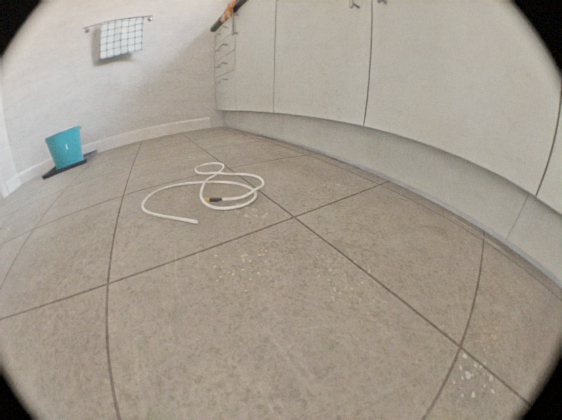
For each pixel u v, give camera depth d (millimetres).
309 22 493
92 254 239
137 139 1235
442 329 154
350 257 269
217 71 1273
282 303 205
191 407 103
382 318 182
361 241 300
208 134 1214
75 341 117
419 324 167
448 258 255
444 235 311
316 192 451
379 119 459
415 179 477
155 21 833
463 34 176
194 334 165
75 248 243
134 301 185
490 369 89
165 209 370
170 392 111
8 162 495
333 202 411
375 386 120
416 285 216
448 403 83
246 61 903
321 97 600
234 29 890
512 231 251
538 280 156
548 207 153
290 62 651
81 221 316
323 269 250
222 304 200
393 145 506
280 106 799
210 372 134
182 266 244
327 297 212
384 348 151
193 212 363
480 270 220
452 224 346
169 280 221
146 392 104
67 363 92
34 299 131
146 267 235
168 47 1017
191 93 1325
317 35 497
